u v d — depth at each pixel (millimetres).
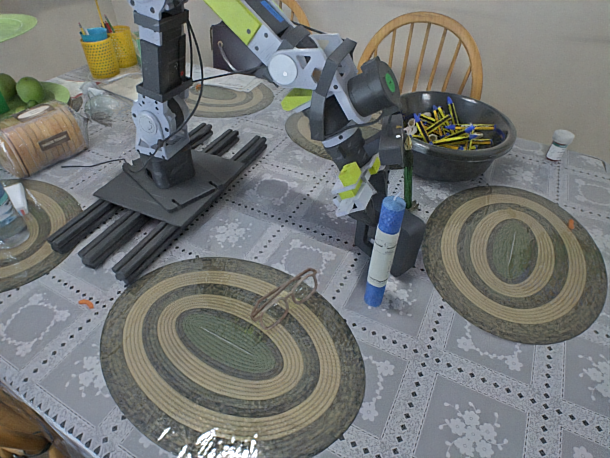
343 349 560
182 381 526
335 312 607
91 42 1248
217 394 512
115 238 699
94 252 665
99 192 782
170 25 578
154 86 629
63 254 702
